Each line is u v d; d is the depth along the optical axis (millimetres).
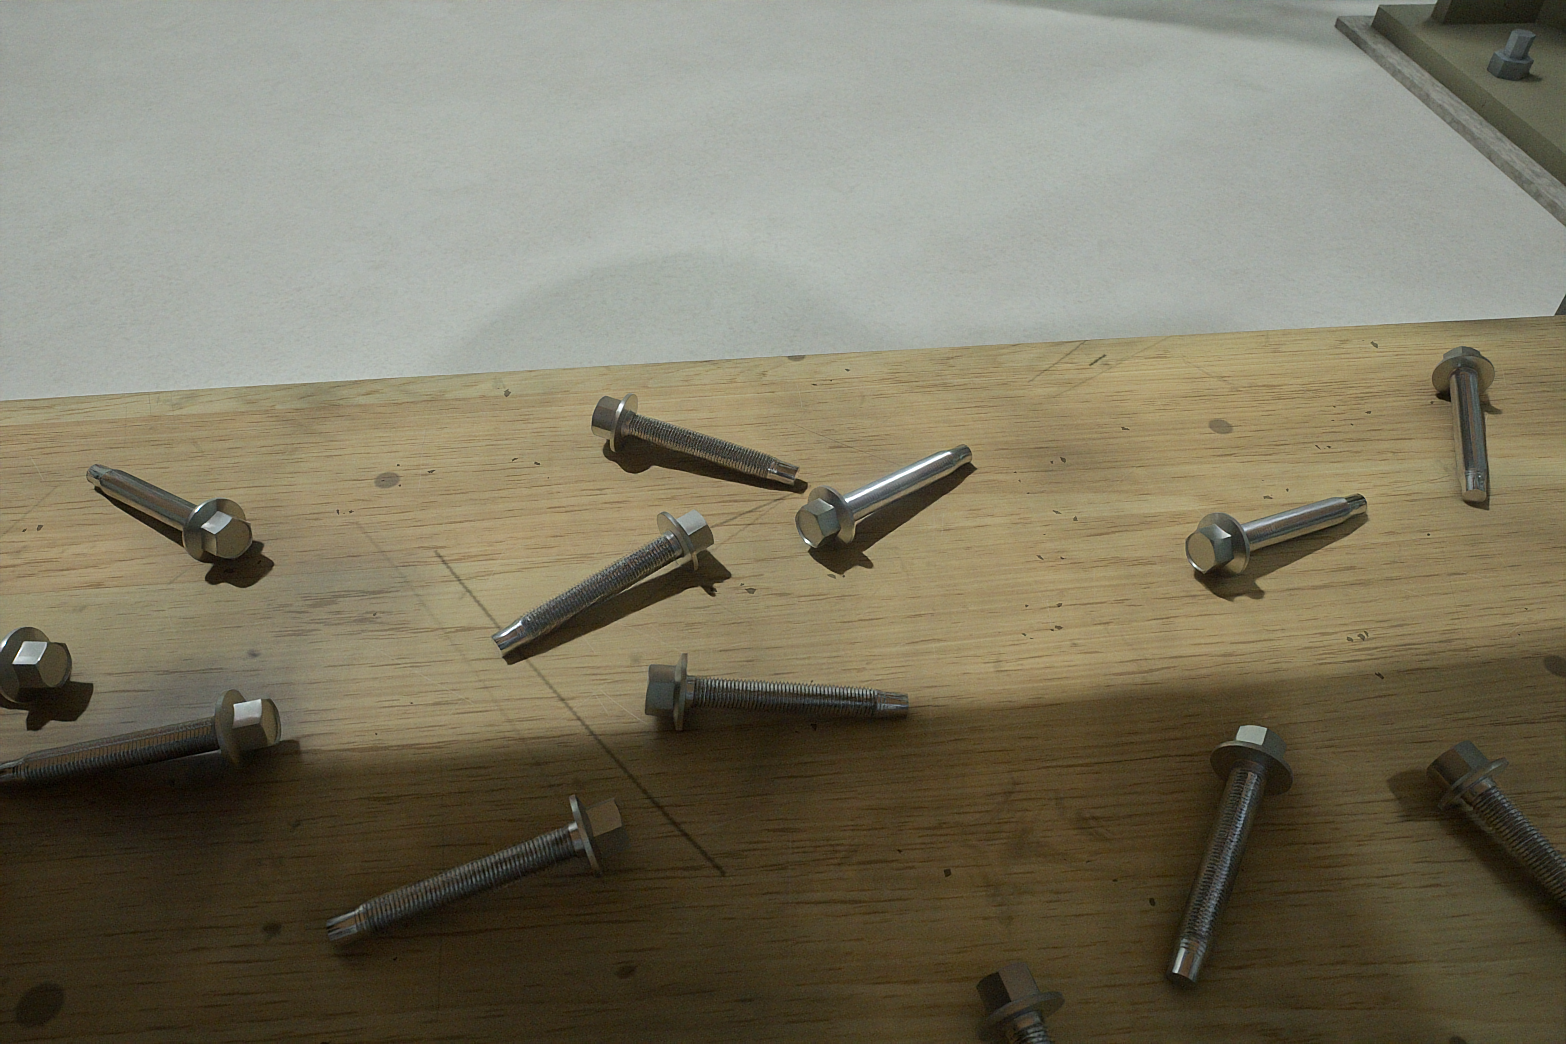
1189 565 489
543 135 1204
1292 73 1367
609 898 375
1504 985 361
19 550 479
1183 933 361
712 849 389
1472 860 392
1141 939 370
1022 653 453
